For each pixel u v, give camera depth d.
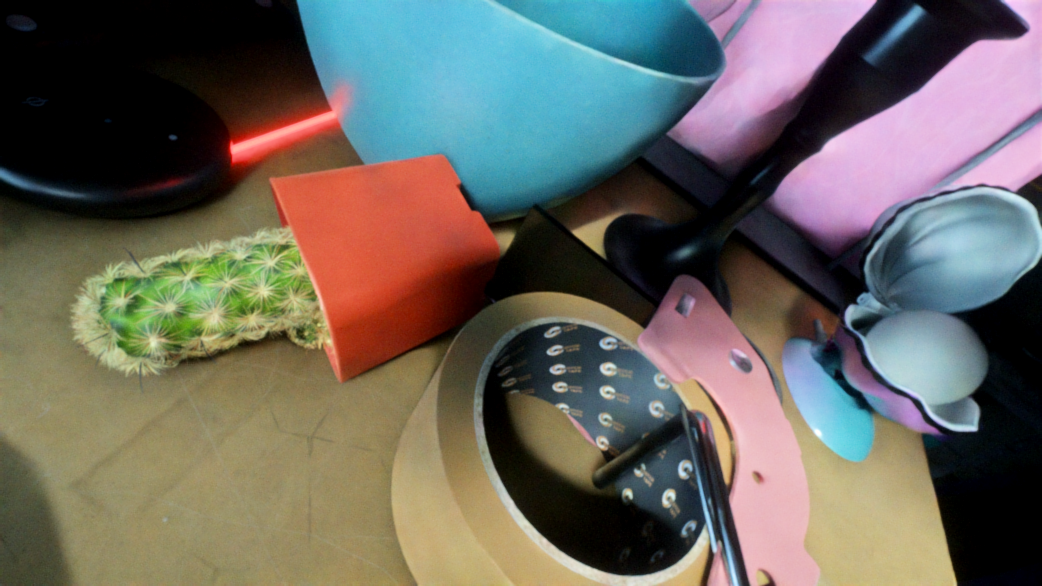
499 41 0.134
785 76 0.361
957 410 0.264
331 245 0.137
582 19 0.277
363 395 0.174
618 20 0.267
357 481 0.156
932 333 0.242
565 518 0.179
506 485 0.177
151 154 0.179
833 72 0.210
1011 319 1.361
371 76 0.158
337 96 0.182
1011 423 1.595
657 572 0.124
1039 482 1.332
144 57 0.228
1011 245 0.275
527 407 0.202
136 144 0.179
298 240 0.135
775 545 0.133
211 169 0.189
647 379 0.171
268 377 0.164
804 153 0.232
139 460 0.135
